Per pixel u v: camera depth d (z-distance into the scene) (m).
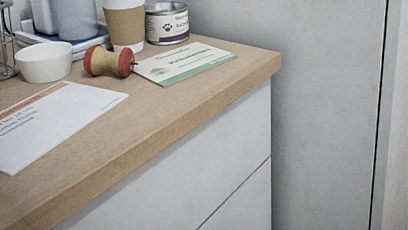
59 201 0.285
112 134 0.356
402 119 0.557
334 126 0.546
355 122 0.524
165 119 0.378
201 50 0.554
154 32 0.589
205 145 0.454
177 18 0.588
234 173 0.517
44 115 0.390
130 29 0.542
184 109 0.396
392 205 0.586
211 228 0.489
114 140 0.347
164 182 0.404
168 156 0.403
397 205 0.624
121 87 0.454
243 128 0.520
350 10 0.492
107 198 0.344
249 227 0.573
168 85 0.450
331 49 0.521
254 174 0.564
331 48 0.521
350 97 0.520
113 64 0.469
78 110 0.398
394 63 0.475
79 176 0.300
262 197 0.595
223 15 0.627
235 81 0.458
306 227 0.623
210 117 0.427
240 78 0.466
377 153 0.517
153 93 0.435
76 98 0.424
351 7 0.490
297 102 0.576
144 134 0.354
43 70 0.464
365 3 0.478
